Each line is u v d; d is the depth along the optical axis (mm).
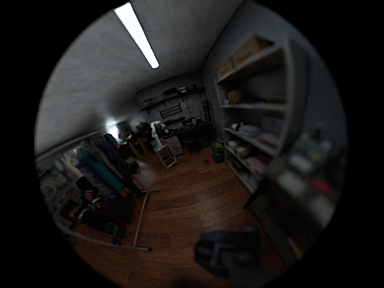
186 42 646
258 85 557
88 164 424
